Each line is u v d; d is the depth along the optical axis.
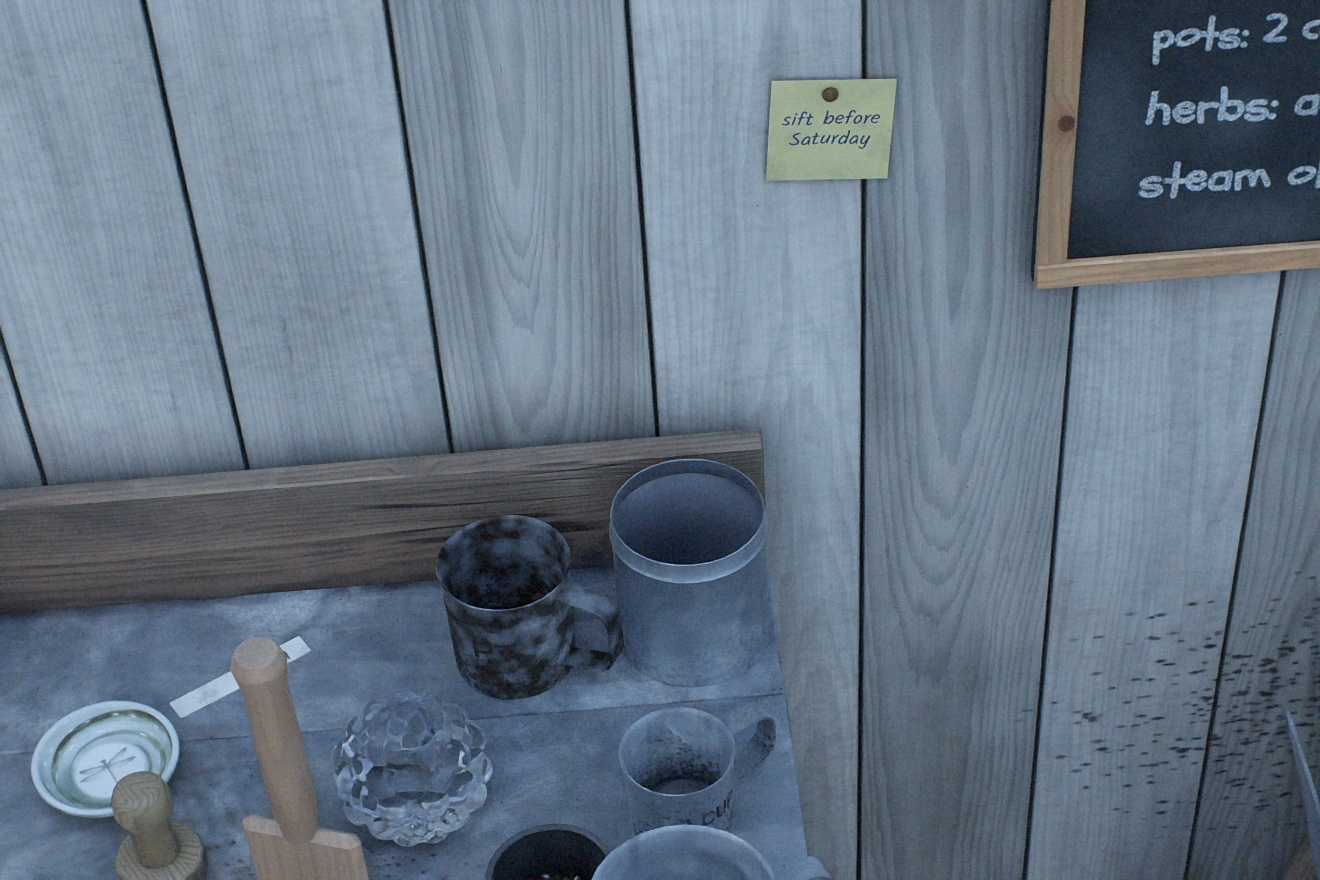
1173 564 1.814
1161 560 1.810
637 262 1.586
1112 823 2.024
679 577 1.560
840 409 1.686
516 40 1.464
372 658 1.662
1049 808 2.004
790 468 1.721
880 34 1.478
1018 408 1.696
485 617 1.571
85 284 1.568
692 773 1.565
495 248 1.571
